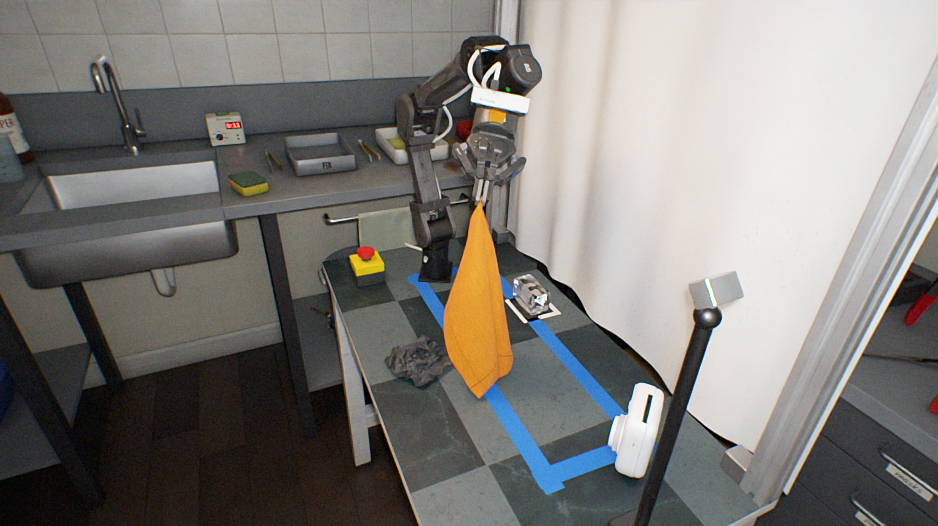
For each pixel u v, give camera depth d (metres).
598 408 0.916
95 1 1.432
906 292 1.148
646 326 1.013
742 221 0.746
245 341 2.116
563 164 1.158
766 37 0.668
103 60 1.357
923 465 0.895
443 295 1.206
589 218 1.114
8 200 1.228
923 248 1.323
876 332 1.075
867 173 0.606
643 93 0.893
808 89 0.635
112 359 1.863
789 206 0.689
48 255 1.219
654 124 0.891
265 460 1.679
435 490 0.762
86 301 1.725
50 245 1.211
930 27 0.527
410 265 1.319
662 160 0.894
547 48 1.138
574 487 0.776
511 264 1.343
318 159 1.430
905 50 0.549
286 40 1.673
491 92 0.779
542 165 1.255
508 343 0.947
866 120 0.594
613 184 1.001
